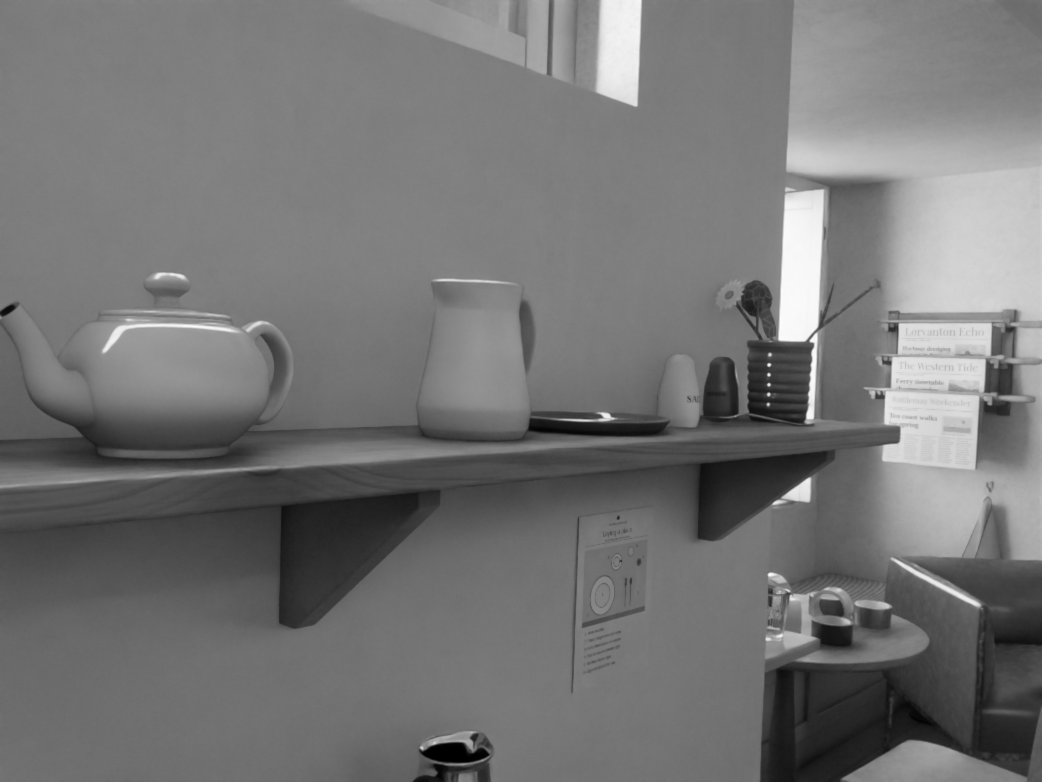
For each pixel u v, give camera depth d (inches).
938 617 117.12
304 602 32.40
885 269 161.37
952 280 154.00
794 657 63.95
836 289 167.26
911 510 158.67
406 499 28.76
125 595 29.61
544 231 42.44
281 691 33.85
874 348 162.74
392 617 37.32
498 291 31.57
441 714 39.46
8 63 26.46
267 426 32.90
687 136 49.94
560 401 43.80
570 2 48.78
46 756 28.15
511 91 40.52
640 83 46.85
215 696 32.00
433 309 38.02
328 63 33.91
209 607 31.68
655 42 47.55
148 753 30.41
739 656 56.46
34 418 27.42
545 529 43.51
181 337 22.70
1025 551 146.92
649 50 47.23
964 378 148.79
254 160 32.02
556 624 44.40
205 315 23.61
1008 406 147.93
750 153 54.47
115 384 22.05
